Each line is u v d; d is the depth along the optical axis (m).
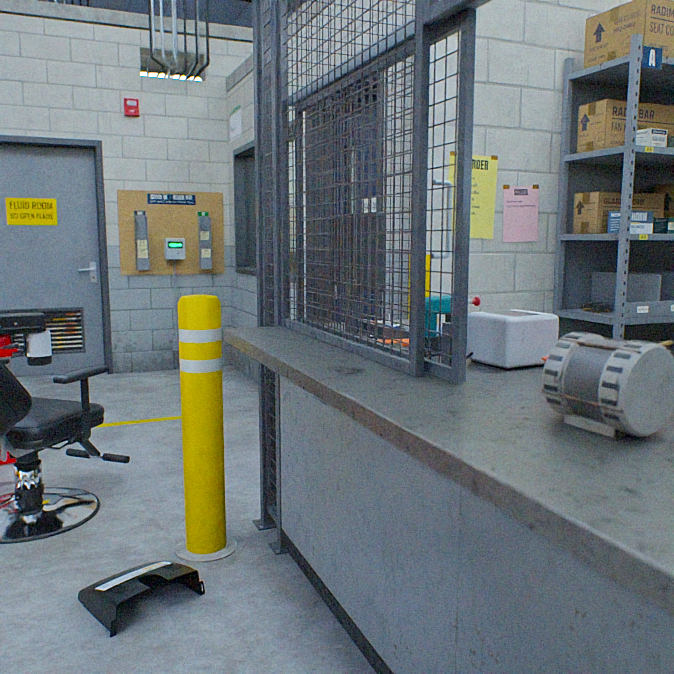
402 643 1.751
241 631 2.176
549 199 3.408
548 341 1.768
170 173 6.300
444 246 3.199
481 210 3.252
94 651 2.070
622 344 1.132
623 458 1.032
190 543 2.694
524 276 3.411
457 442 1.112
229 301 6.690
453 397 1.429
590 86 3.395
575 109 3.377
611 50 3.129
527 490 0.900
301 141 2.314
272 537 2.862
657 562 0.700
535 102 3.297
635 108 2.956
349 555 2.059
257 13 2.658
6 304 6.046
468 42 1.423
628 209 3.018
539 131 3.330
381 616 1.864
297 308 2.544
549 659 1.202
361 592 1.987
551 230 3.440
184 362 2.586
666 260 3.765
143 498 3.291
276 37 2.452
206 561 2.641
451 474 1.059
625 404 1.085
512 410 1.321
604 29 3.159
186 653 2.060
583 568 1.109
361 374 1.670
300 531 2.496
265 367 2.843
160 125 6.208
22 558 2.671
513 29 3.192
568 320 3.542
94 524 2.990
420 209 1.566
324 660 2.027
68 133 5.912
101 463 3.803
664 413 1.146
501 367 1.743
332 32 3.941
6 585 2.463
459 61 1.453
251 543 2.805
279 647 2.091
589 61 3.254
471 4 1.408
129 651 2.070
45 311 6.187
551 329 1.768
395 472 1.735
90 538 2.851
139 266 6.190
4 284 6.018
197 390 2.585
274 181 2.543
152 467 3.737
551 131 3.359
